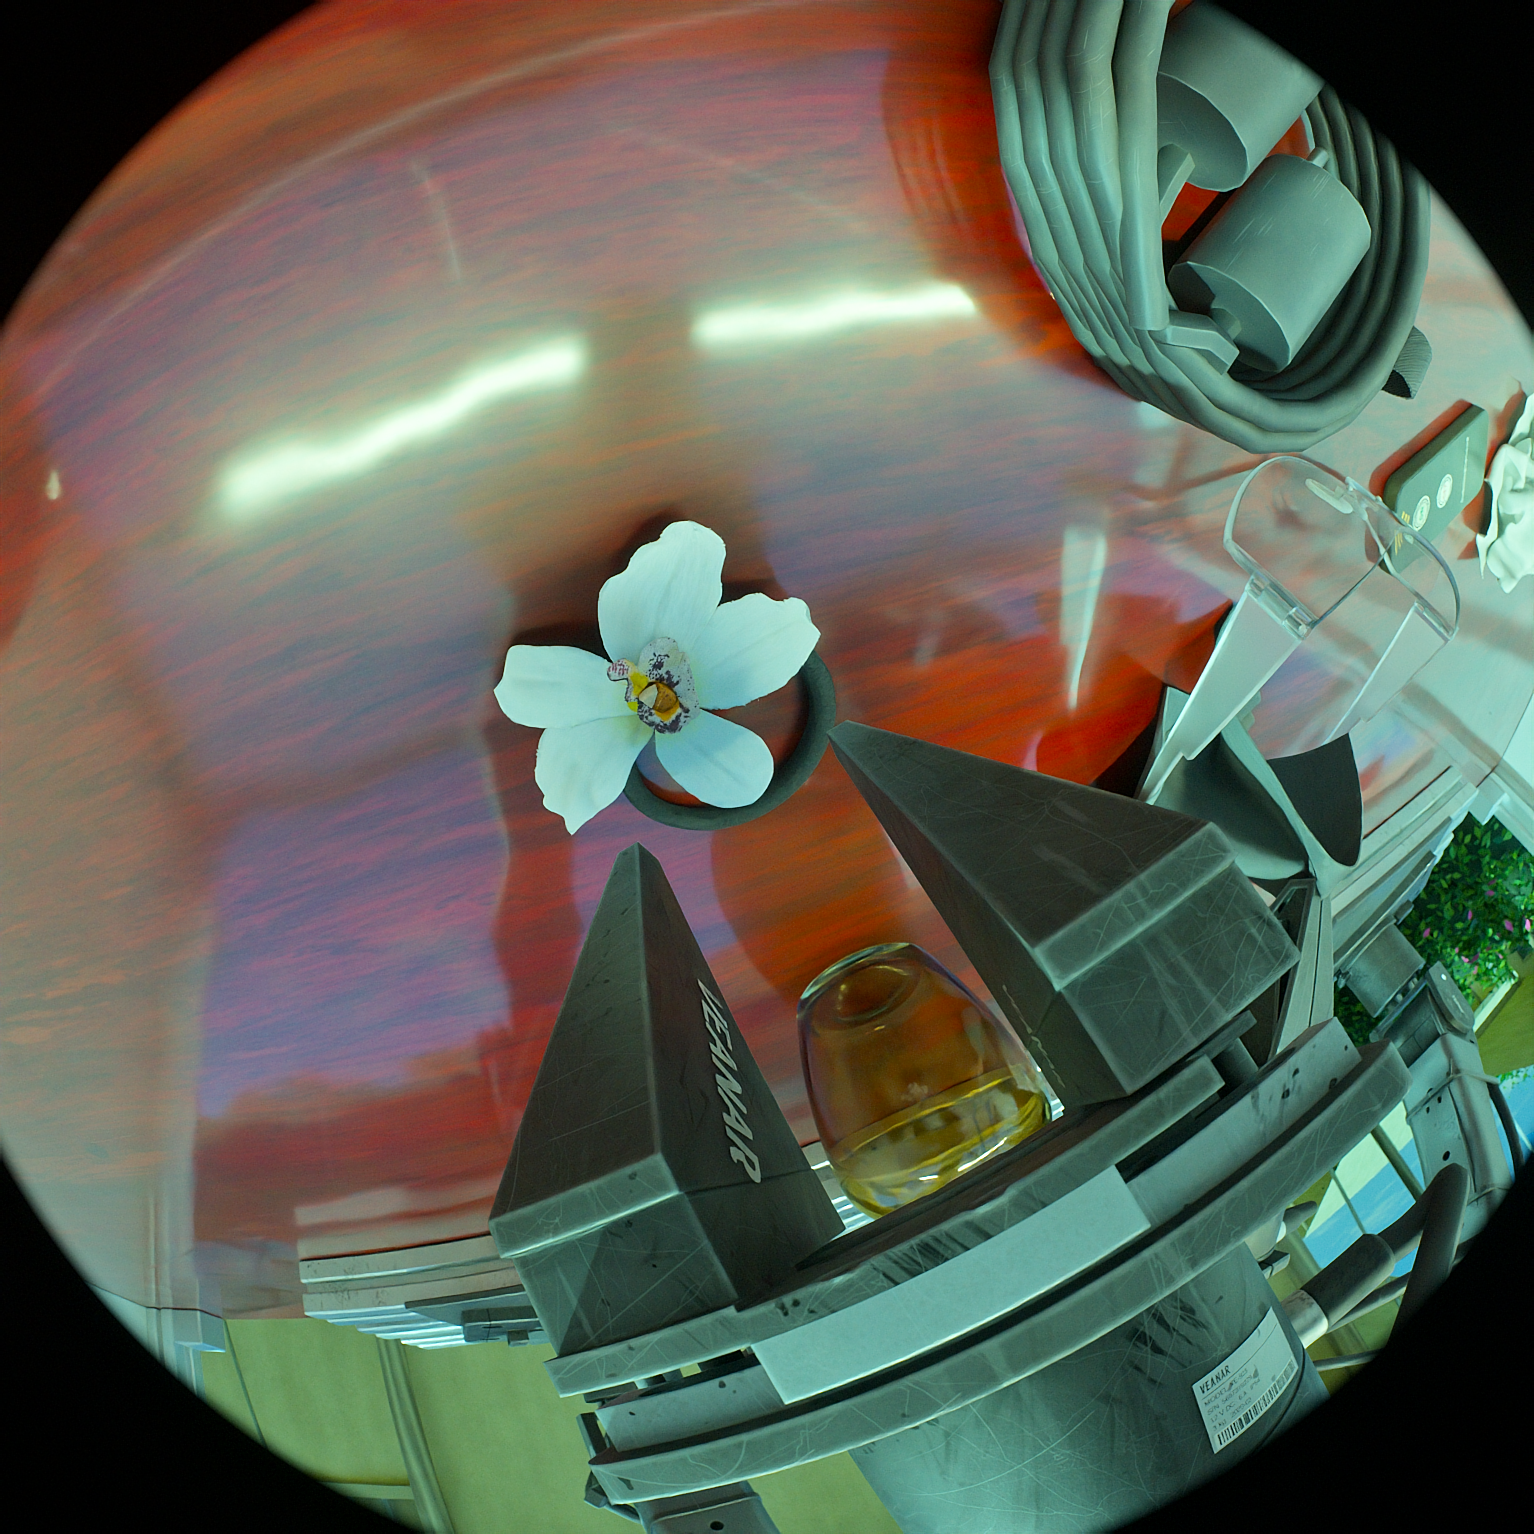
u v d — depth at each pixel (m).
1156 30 0.073
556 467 0.141
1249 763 0.242
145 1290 0.339
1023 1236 0.058
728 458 0.152
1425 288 0.173
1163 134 0.112
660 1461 0.053
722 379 0.141
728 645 0.165
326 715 0.154
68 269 0.074
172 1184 0.248
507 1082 0.261
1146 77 0.079
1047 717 0.234
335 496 0.127
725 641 0.164
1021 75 0.095
